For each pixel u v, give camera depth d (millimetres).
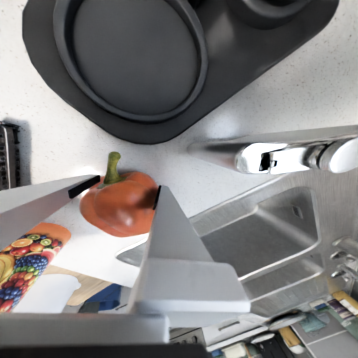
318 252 345
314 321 714
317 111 146
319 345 703
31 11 69
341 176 206
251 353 902
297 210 290
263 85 123
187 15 73
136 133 107
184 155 144
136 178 101
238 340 849
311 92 134
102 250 197
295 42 95
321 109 146
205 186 171
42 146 116
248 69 99
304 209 269
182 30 79
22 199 51
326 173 197
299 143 57
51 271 379
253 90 124
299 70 122
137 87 89
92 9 69
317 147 54
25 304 317
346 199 242
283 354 837
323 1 87
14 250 115
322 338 717
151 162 141
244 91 123
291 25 90
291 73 122
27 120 105
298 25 91
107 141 123
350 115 156
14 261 108
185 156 145
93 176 93
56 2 63
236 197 187
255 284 495
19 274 105
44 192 59
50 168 126
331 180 207
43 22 71
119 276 239
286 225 389
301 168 58
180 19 77
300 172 185
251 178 178
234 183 177
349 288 655
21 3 78
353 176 212
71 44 74
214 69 95
